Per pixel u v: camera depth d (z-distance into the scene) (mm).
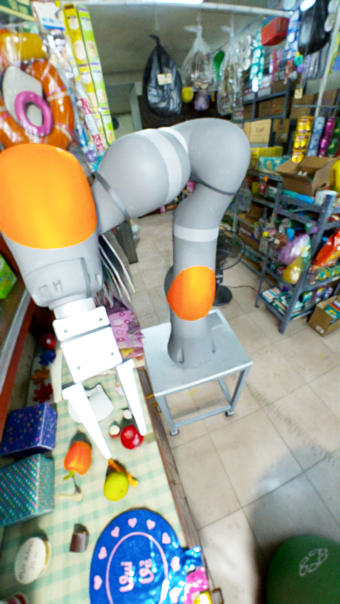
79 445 534
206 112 4145
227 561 801
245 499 982
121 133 6560
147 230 4182
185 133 384
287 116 3112
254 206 2225
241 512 941
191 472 1118
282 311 1828
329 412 1262
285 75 2420
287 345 1739
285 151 3217
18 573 350
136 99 3690
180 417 1390
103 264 724
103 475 519
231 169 388
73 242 217
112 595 332
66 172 210
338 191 1199
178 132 381
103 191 317
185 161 320
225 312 2149
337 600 373
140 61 2879
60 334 220
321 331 1739
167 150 290
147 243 3675
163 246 3503
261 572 758
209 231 515
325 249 1159
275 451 1144
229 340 944
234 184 419
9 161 182
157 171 286
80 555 389
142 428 274
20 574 349
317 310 1712
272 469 1073
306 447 1130
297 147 1210
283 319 1756
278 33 1608
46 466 505
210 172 404
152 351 946
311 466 1050
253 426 1279
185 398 1497
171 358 895
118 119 6260
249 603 690
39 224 196
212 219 490
